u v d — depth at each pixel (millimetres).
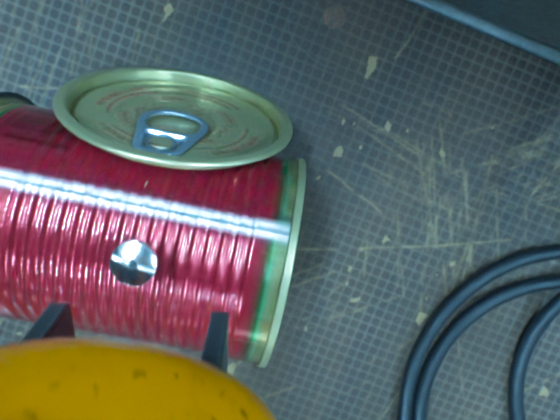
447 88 221
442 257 233
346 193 227
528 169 227
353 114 222
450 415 245
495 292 231
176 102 195
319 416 244
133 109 181
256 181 157
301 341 238
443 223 230
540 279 229
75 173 147
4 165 144
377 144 224
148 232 144
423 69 219
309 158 225
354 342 239
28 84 218
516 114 223
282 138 173
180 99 199
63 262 143
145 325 154
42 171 146
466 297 228
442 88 221
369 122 223
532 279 230
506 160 226
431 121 223
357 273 233
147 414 67
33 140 150
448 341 231
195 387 75
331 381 242
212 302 147
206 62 218
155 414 67
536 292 236
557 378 243
